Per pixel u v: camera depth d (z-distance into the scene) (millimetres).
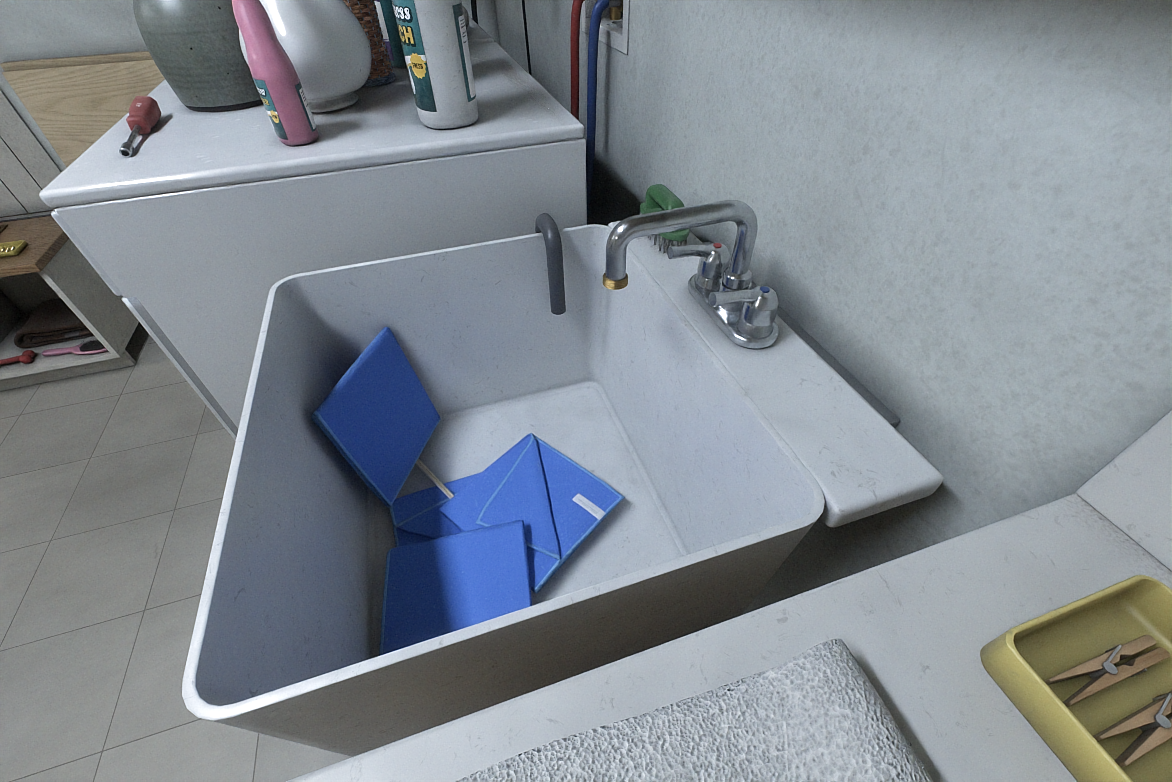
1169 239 287
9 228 1709
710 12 639
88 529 1394
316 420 638
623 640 472
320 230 727
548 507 731
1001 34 342
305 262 750
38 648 1170
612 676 274
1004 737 251
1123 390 324
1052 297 350
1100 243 318
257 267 734
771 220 620
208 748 1024
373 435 727
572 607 363
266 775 990
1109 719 253
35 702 1090
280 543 485
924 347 457
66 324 1841
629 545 727
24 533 1389
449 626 622
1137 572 309
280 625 444
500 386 913
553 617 365
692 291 621
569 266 802
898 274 465
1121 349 320
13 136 1645
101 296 1798
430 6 633
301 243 730
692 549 694
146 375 1853
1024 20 328
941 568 314
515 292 801
